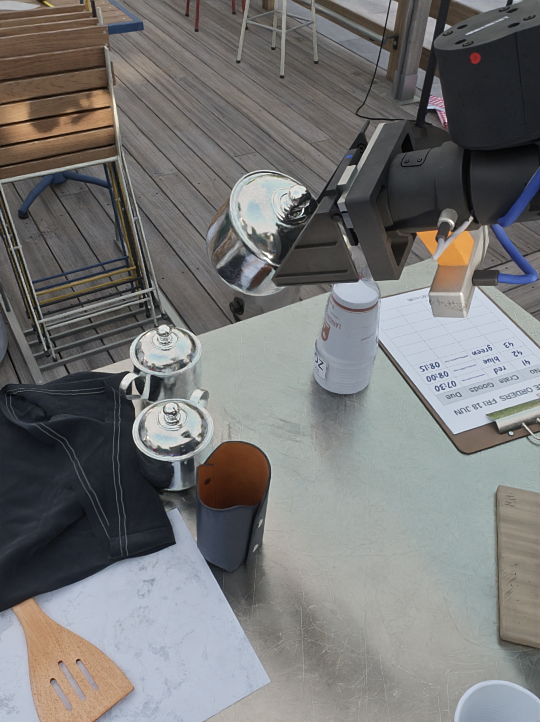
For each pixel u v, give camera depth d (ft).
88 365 6.914
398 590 2.208
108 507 2.363
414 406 2.832
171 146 10.704
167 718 1.886
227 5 16.550
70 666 1.963
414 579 2.240
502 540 2.320
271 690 1.957
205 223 9.046
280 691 1.956
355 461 2.600
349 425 2.737
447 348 3.097
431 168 1.385
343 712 1.921
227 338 3.101
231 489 2.277
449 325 3.222
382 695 1.961
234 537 2.055
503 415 2.764
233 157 10.519
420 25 11.581
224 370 2.943
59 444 2.566
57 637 2.020
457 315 1.535
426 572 2.261
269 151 10.728
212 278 8.128
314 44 13.497
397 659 2.040
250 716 1.902
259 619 2.114
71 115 6.082
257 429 2.698
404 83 12.217
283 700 1.938
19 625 2.063
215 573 2.224
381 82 13.170
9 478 2.459
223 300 7.818
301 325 3.195
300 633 2.086
